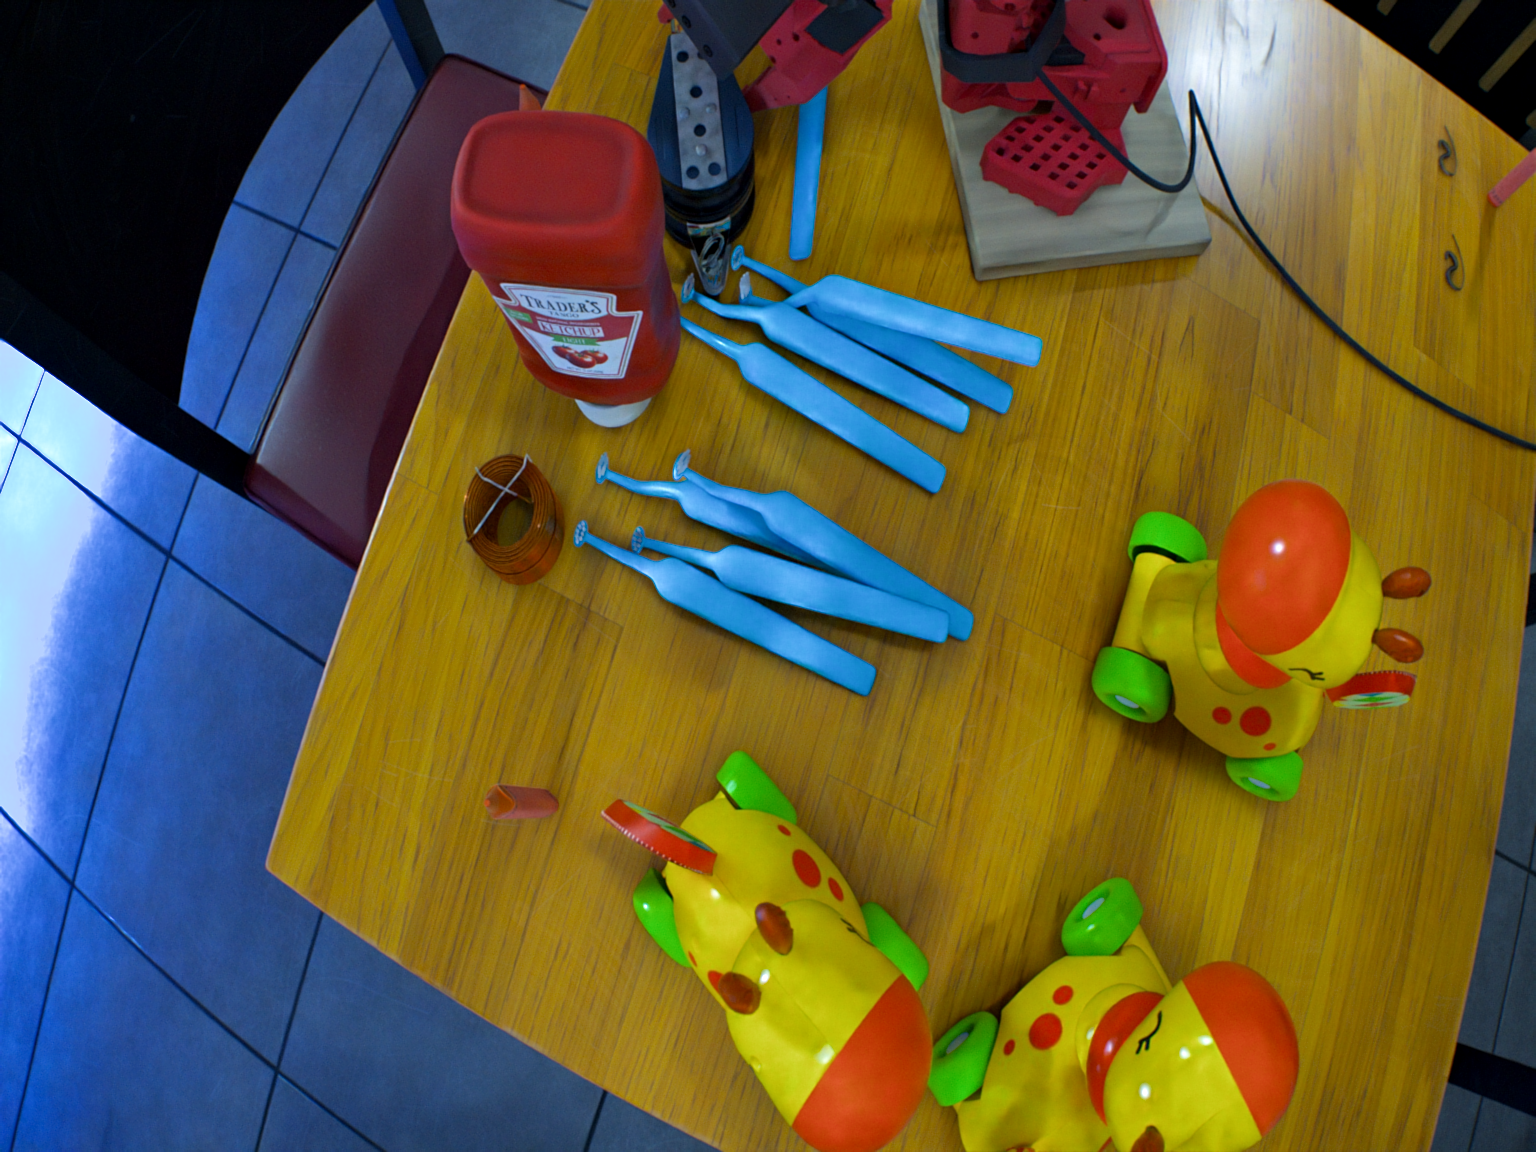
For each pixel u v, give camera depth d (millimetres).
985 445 470
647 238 327
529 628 454
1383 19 1351
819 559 436
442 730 445
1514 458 469
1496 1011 1094
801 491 466
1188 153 502
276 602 1221
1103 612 454
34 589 1226
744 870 364
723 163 438
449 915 429
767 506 428
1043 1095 346
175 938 1134
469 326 483
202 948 1133
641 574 459
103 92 557
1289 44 520
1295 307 485
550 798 425
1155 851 433
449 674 450
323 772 441
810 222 480
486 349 481
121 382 606
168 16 590
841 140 501
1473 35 1239
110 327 602
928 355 465
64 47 512
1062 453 469
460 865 434
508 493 455
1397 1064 407
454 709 447
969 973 424
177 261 674
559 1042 419
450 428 473
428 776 441
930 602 443
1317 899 426
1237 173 500
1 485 1259
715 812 396
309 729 445
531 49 1375
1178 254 485
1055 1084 345
